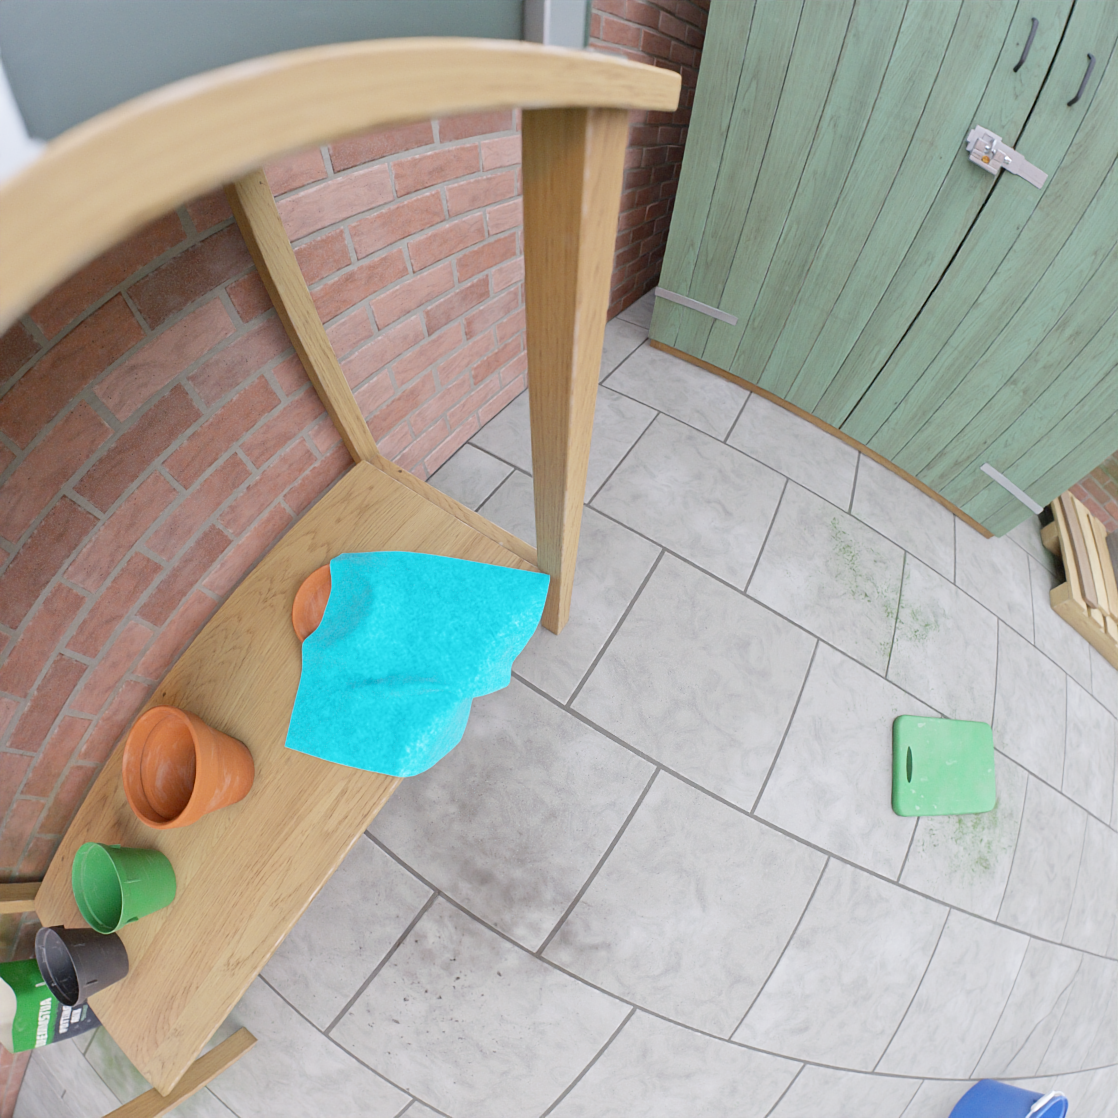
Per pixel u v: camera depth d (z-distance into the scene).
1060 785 0.627
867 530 1.040
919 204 0.564
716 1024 0.463
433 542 0.633
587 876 0.627
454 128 0.486
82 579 0.351
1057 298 0.471
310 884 0.376
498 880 0.616
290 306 0.430
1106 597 0.813
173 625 0.533
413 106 0.063
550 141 0.148
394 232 0.547
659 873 0.631
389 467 0.729
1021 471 0.818
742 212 0.844
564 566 0.570
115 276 0.242
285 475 0.640
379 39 0.061
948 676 0.821
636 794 0.707
